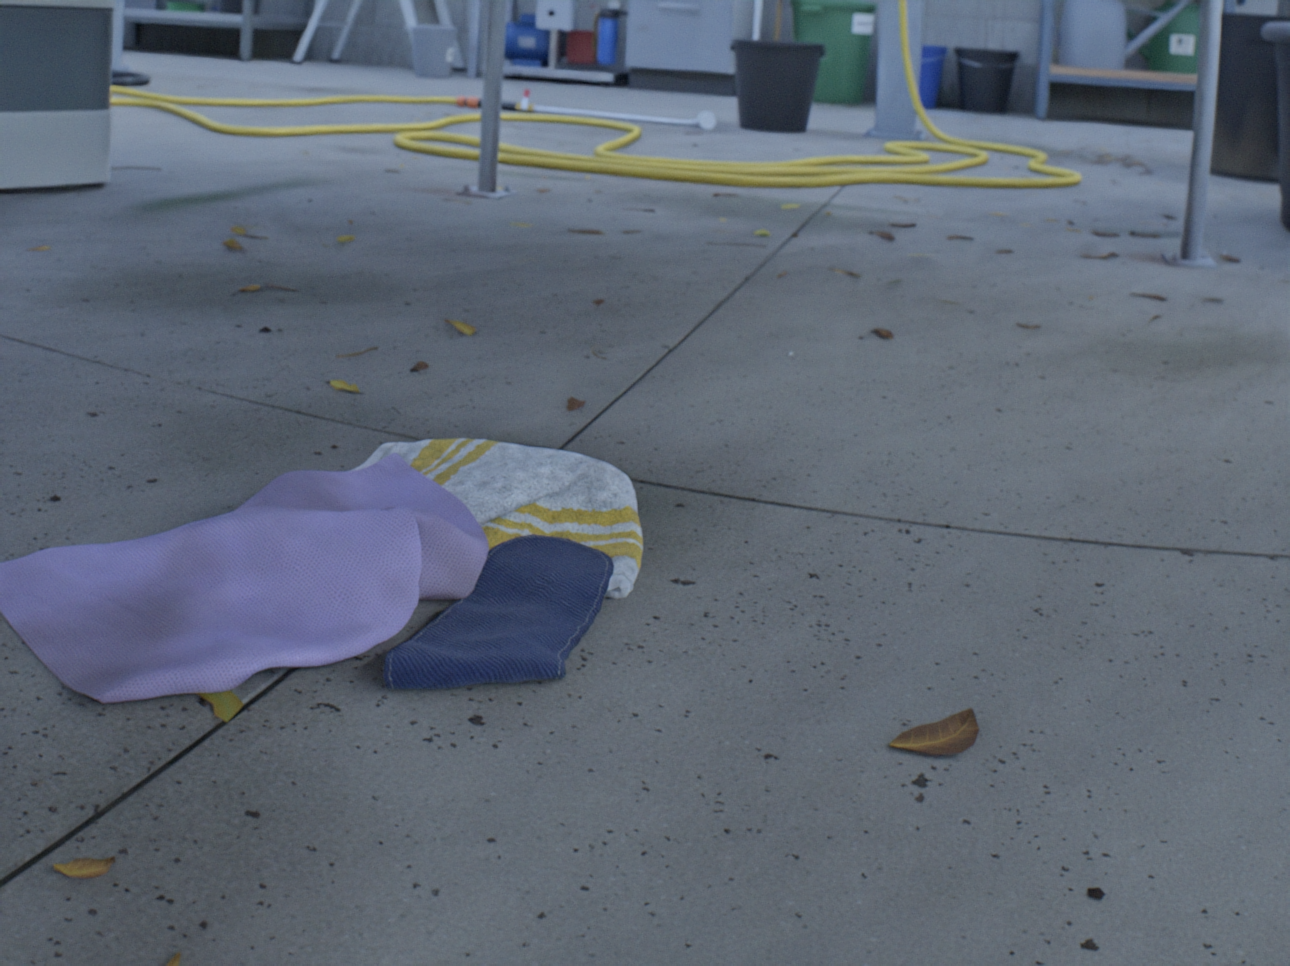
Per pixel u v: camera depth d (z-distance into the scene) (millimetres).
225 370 1021
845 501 778
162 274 1361
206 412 909
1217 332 1218
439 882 387
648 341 1191
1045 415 953
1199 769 424
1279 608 565
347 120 3289
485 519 682
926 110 4874
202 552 624
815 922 359
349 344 1130
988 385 1045
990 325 1273
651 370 1090
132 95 3450
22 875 362
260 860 392
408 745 482
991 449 874
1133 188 2515
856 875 385
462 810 435
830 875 387
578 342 1179
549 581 635
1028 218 2053
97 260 1404
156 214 1731
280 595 590
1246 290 1436
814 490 799
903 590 638
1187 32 4499
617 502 705
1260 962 292
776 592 642
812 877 386
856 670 549
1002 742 471
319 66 5859
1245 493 745
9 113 1788
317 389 988
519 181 2293
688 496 789
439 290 1374
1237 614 566
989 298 1409
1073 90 4944
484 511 682
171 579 611
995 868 379
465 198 2055
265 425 891
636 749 483
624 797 446
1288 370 1050
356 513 631
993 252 1717
